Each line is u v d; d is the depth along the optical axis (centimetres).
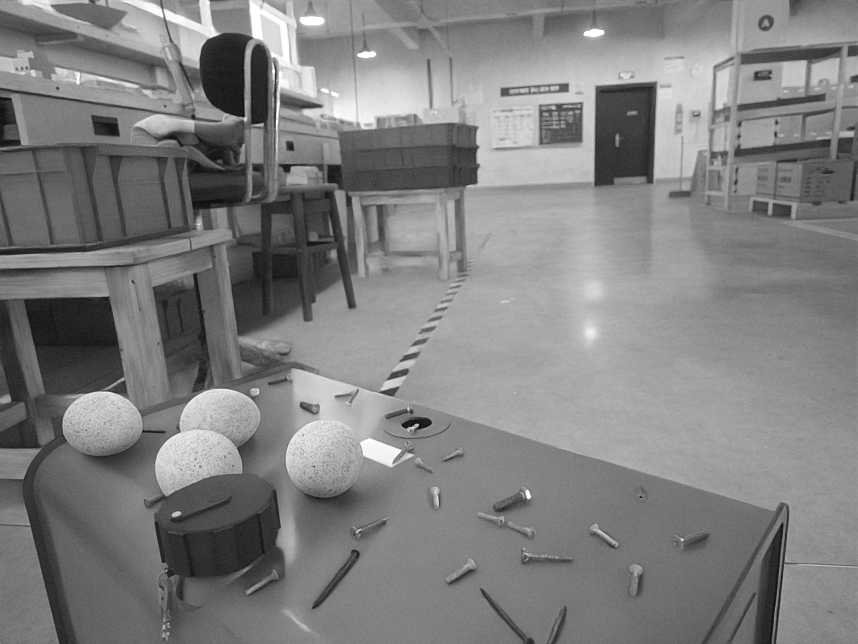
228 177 132.5
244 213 462.4
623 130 1324.0
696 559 37.0
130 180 91.7
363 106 1378.8
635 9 1245.9
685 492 44.6
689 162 1303.1
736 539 38.8
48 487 55.2
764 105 568.4
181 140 130.6
